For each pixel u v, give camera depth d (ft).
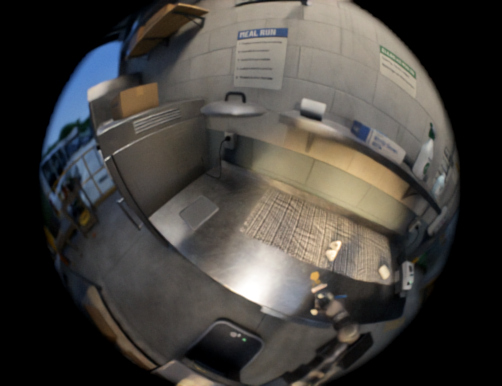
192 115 2.371
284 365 1.057
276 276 1.543
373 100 1.063
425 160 0.528
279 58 1.409
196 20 1.051
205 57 1.824
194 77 2.257
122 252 3.391
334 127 1.216
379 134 0.888
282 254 1.811
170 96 2.928
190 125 2.455
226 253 1.767
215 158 3.508
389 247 1.664
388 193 1.616
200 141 2.942
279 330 2.331
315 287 1.349
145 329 1.380
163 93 2.973
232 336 1.767
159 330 1.625
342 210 2.380
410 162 1.036
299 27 0.836
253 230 2.110
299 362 1.060
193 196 2.569
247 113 1.244
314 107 1.209
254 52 1.478
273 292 1.362
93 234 3.172
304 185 2.635
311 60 1.215
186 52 1.823
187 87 2.511
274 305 1.216
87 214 3.097
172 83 2.600
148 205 2.178
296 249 1.875
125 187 1.590
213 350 1.311
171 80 2.544
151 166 1.993
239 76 1.902
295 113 1.478
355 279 1.350
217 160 3.426
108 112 2.389
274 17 0.808
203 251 1.742
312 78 1.414
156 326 1.709
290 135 2.197
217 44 1.537
